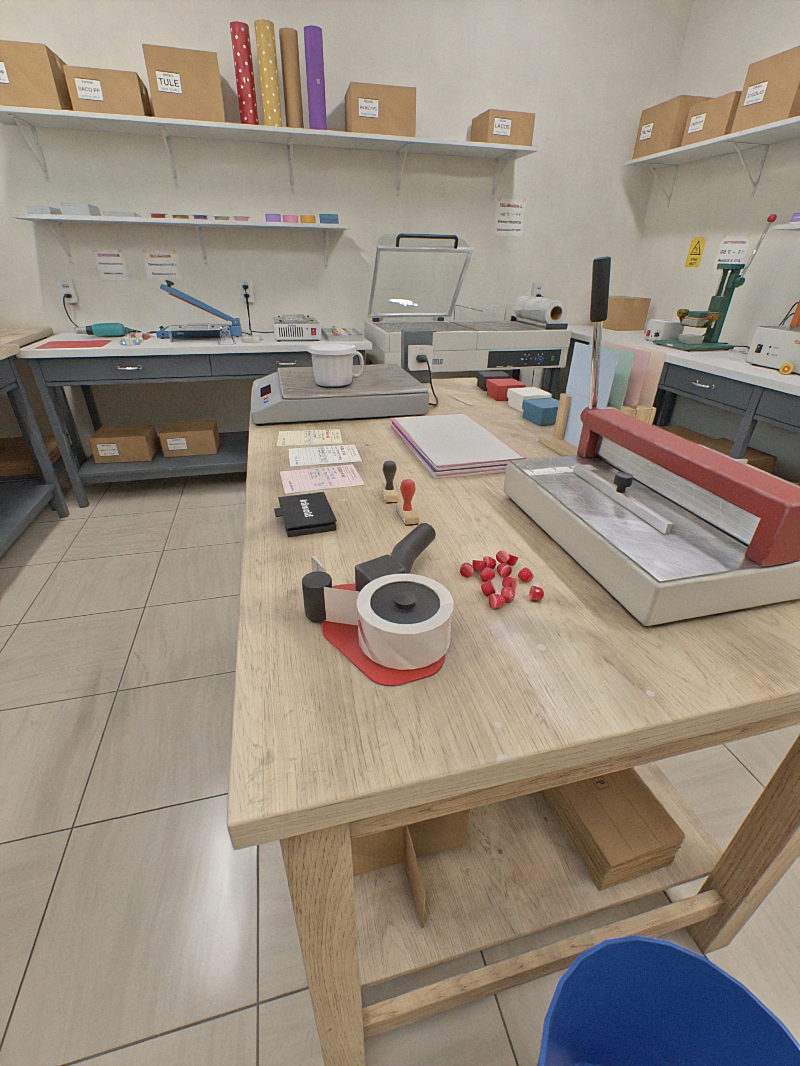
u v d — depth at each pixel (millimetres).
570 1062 851
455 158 2888
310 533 736
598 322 765
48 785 1294
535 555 694
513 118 2637
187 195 2659
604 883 910
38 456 2433
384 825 501
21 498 2358
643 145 2915
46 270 2663
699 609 555
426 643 480
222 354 2518
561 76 2824
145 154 2535
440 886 923
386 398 1250
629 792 985
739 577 545
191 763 1357
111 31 2296
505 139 2674
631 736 441
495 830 1015
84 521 2577
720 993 660
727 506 598
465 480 928
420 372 1633
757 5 2467
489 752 415
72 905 1056
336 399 1219
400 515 782
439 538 733
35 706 1519
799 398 1885
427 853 969
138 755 1376
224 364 2543
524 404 1284
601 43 2795
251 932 1019
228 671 1660
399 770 399
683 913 906
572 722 443
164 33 2342
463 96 2754
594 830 918
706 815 1250
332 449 1064
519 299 3190
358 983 628
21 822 1209
